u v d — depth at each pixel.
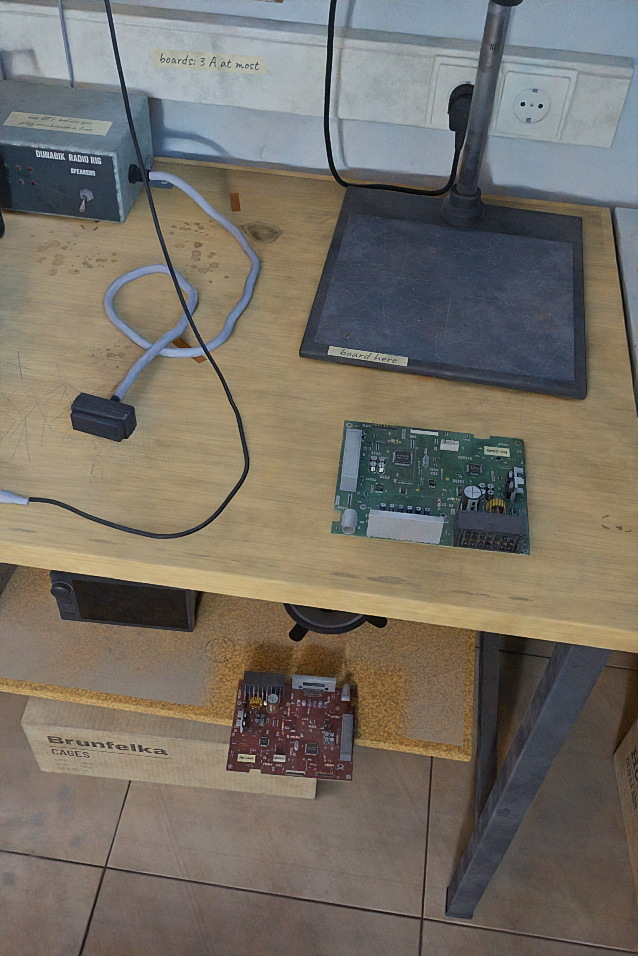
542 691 0.858
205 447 0.803
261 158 1.133
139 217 1.033
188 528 0.743
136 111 1.008
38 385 0.845
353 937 1.272
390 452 0.805
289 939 1.267
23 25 1.020
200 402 0.840
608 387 0.879
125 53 1.027
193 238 1.011
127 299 0.935
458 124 0.993
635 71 0.997
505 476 0.793
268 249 1.003
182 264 0.978
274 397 0.849
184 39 1.006
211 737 1.287
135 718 1.301
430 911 1.299
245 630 1.311
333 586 0.712
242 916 1.284
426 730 1.221
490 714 1.261
